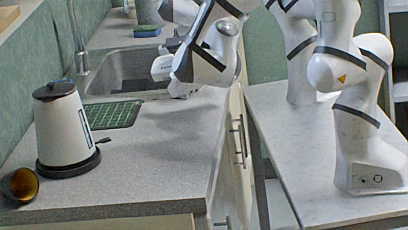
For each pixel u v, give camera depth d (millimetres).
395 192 2276
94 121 2694
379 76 2250
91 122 2690
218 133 2494
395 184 2291
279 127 2777
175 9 2776
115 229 2204
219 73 2379
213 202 2275
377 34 2277
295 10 2807
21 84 2701
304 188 2379
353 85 2288
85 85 3012
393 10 3492
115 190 2243
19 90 2679
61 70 3122
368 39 2244
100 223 2202
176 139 2488
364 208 2236
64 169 2351
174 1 2774
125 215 2185
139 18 3527
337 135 2308
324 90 2191
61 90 2323
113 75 3330
